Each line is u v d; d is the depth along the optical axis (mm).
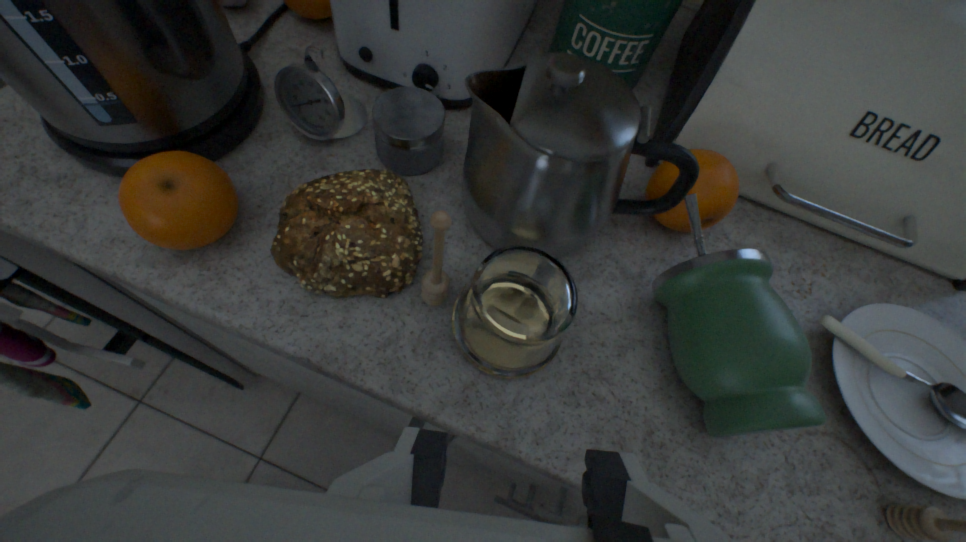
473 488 1100
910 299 380
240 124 359
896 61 320
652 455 295
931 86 319
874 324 346
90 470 1025
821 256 390
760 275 285
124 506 85
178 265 318
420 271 338
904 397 329
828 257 391
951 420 312
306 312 313
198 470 1050
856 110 333
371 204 315
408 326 317
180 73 259
